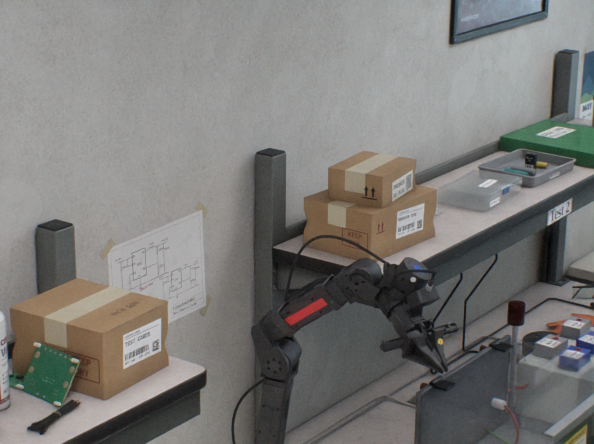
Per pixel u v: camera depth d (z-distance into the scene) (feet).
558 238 13.763
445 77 11.692
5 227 7.934
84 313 7.496
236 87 9.410
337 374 11.219
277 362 8.917
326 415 11.041
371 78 10.760
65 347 7.415
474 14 11.854
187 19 8.862
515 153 11.931
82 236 8.468
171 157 9.002
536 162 11.638
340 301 8.703
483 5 11.951
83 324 7.352
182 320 9.433
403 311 8.516
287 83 9.877
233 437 9.436
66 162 8.230
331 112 10.404
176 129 8.988
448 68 11.703
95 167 8.441
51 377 7.377
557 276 13.918
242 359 10.098
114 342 7.342
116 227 8.703
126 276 8.869
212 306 9.677
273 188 9.656
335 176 9.580
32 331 7.522
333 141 10.503
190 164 9.174
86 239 8.502
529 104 13.082
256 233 9.837
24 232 8.064
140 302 7.663
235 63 9.350
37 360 7.470
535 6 12.752
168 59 8.789
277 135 9.903
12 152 7.864
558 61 13.278
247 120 9.582
